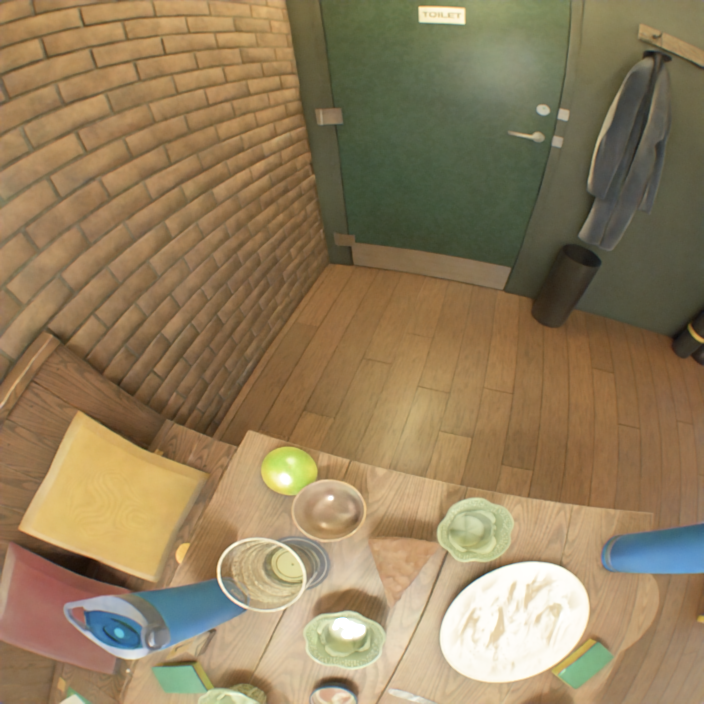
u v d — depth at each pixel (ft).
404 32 2.085
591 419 3.964
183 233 2.722
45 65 0.628
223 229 3.237
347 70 2.786
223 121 2.444
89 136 1.346
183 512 2.174
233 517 1.391
